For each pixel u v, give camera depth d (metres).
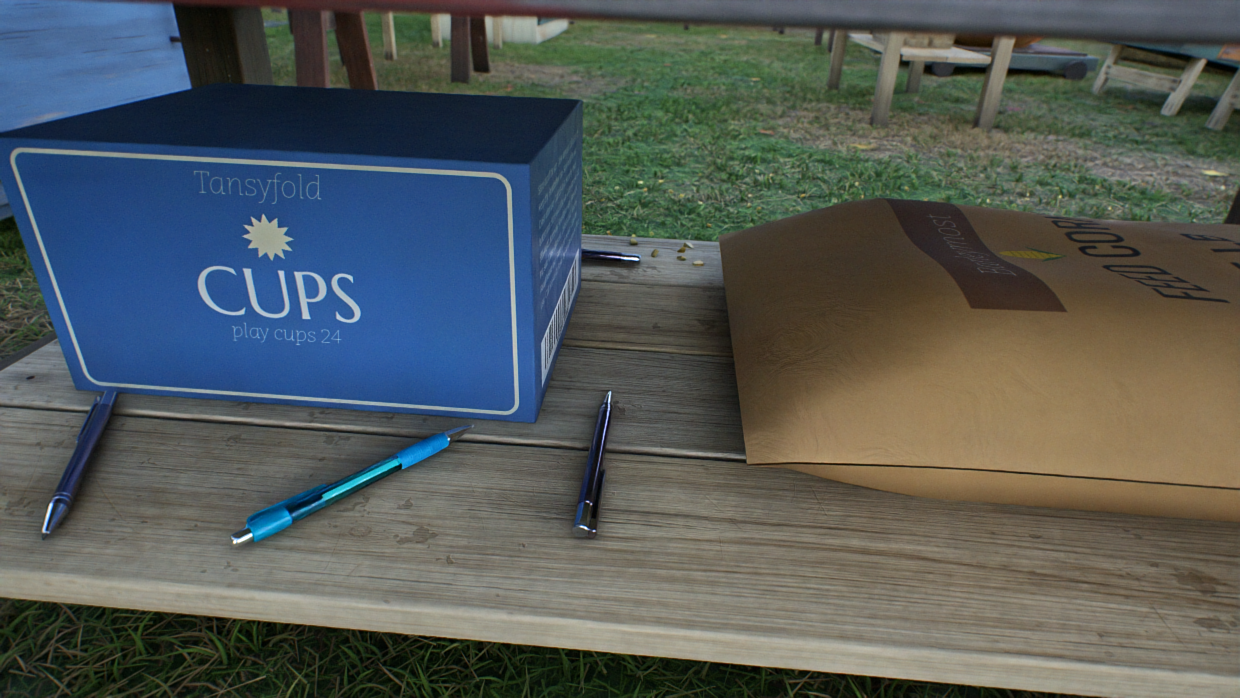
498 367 0.432
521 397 0.440
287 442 0.423
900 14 0.117
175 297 0.428
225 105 0.496
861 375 0.382
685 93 2.755
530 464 0.412
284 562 0.339
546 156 0.423
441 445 0.416
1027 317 0.390
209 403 0.457
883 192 1.571
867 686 0.463
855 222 0.543
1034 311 0.394
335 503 0.377
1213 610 0.331
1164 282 0.432
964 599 0.332
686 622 0.315
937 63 3.563
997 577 0.345
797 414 0.378
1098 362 0.371
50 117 1.101
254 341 0.438
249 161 0.387
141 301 0.432
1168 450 0.361
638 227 1.300
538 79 2.955
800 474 0.412
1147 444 0.362
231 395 0.457
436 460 0.412
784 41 5.134
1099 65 4.230
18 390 0.463
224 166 0.390
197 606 0.327
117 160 0.393
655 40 4.894
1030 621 0.322
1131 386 0.365
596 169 1.635
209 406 0.454
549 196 0.441
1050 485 0.374
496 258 0.401
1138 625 0.322
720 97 2.744
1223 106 2.431
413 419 0.449
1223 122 2.429
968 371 0.372
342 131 0.432
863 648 0.307
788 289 0.483
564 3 0.120
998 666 0.304
